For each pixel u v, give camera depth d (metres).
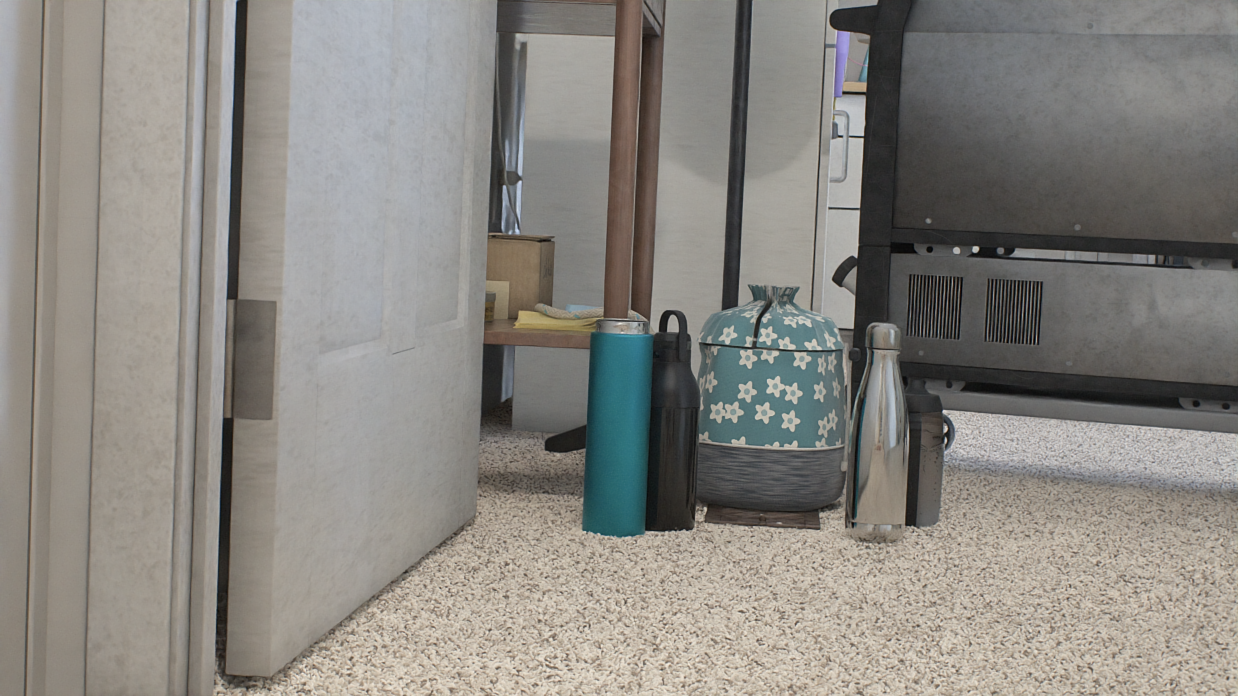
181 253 1.423
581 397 3.394
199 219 1.445
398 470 1.960
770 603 1.987
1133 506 2.813
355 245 1.753
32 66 1.377
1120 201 2.903
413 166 1.958
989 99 2.971
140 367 1.420
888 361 2.396
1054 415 2.939
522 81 3.953
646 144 2.911
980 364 2.992
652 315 3.377
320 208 1.621
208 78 1.445
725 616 1.921
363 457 1.813
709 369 2.610
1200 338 2.867
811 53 3.332
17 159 1.359
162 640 1.435
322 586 1.691
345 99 1.692
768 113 3.343
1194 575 2.265
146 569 1.430
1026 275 2.960
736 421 2.584
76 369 1.435
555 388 3.397
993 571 2.244
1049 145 2.940
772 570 2.180
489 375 3.694
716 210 3.359
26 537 1.410
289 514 1.576
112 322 1.420
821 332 2.609
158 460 1.426
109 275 1.418
